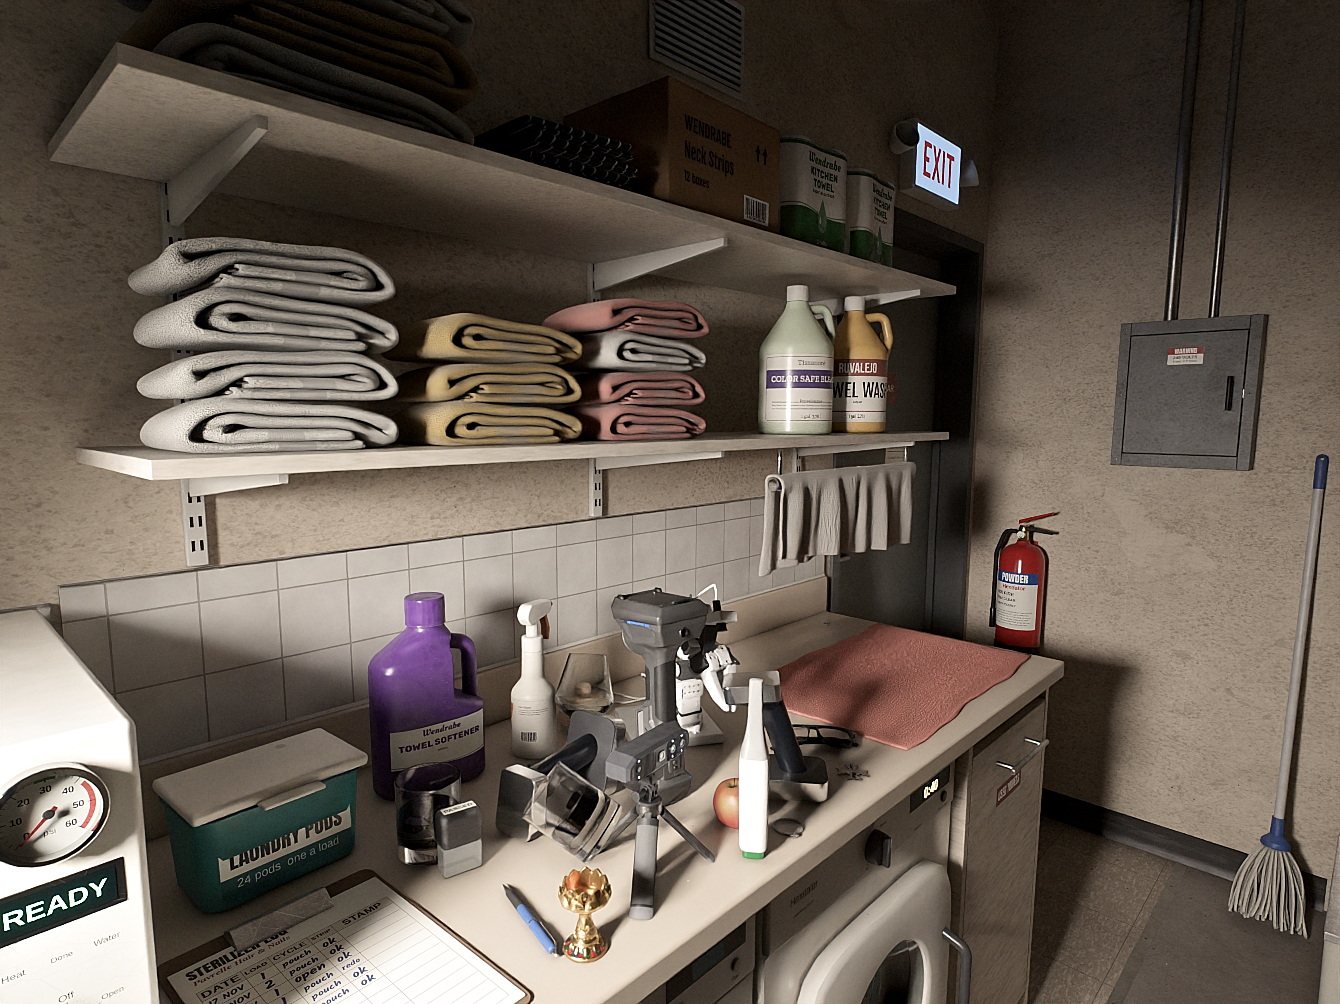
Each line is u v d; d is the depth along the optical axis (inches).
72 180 34.85
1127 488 99.25
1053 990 76.48
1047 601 107.34
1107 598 102.01
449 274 48.82
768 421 60.69
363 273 33.15
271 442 31.09
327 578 44.51
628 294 60.07
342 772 36.42
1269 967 79.76
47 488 35.18
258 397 30.71
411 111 33.52
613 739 42.73
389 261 45.90
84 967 21.36
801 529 57.93
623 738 43.53
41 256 34.30
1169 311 92.88
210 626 40.27
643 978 29.98
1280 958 81.08
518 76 51.18
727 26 64.95
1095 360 100.54
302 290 31.23
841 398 65.29
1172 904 89.98
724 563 71.23
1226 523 92.26
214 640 40.46
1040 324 104.84
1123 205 96.83
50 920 20.67
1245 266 88.89
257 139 29.37
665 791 42.06
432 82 34.22
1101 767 104.33
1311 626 87.56
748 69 68.06
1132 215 96.24
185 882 33.90
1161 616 97.84
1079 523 103.60
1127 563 100.00
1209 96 89.84
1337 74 82.06
